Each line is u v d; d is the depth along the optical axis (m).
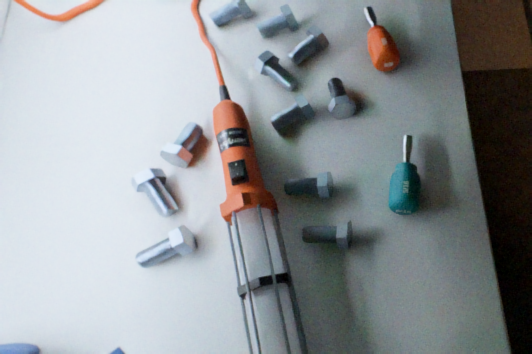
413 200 0.444
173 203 0.451
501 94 1.590
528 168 1.470
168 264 0.439
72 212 0.457
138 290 0.428
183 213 0.462
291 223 0.462
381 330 0.422
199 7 0.576
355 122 0.517
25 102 0.506
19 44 0.535
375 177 0.488
